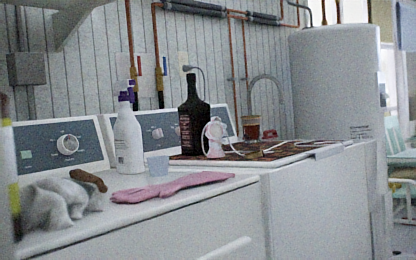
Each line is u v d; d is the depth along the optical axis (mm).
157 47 1907
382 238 2524
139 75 1780
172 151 1711
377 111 2485
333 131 2458
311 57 2482
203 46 2203
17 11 1457
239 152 1510
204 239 962
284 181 1225
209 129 1413
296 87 2602
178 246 900
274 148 1552
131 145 1313
